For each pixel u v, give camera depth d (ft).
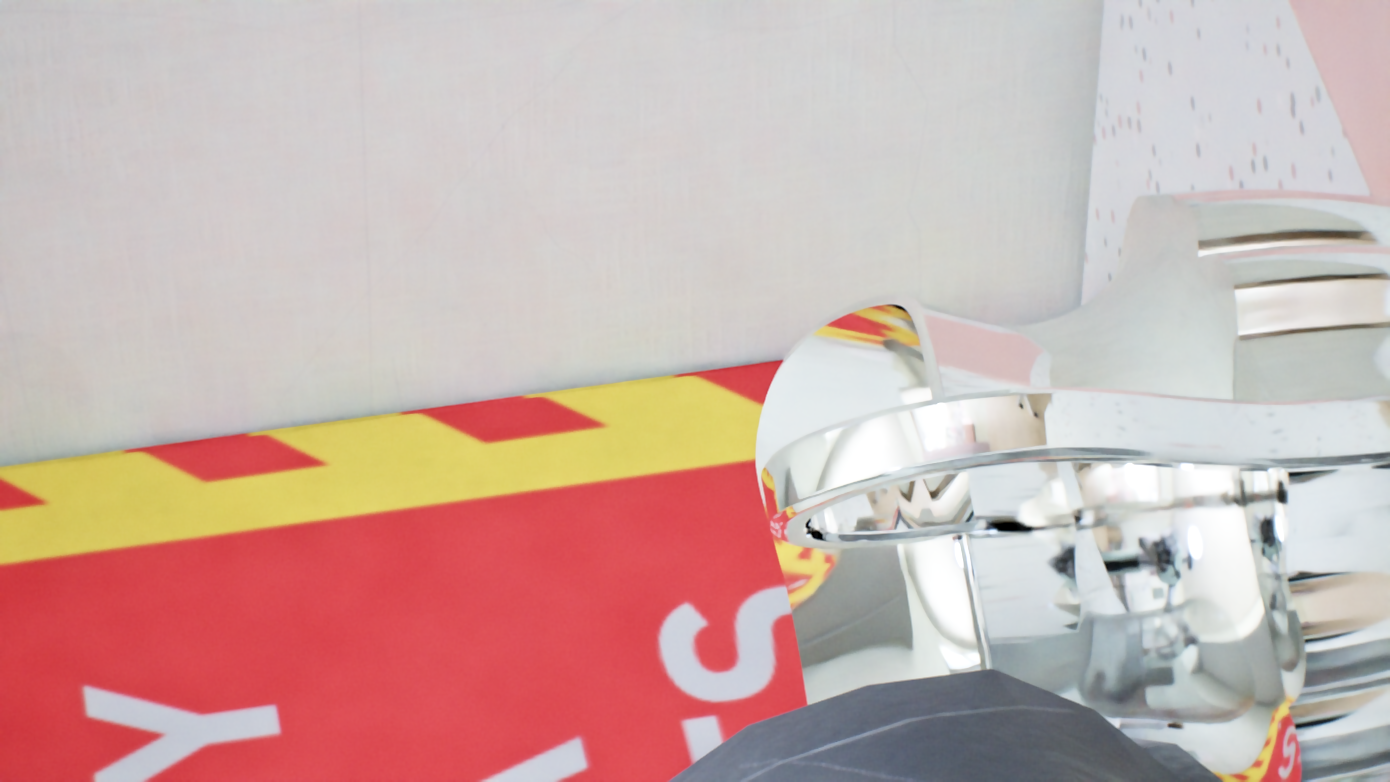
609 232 2.105
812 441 1.011
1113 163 2.068
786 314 2.167
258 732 1.978
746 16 2.028
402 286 2.101
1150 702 1.128
